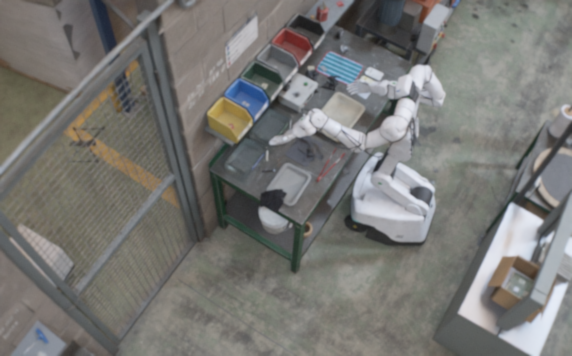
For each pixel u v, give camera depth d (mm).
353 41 4213
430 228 4435
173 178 3360
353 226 4329
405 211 4077
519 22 5617
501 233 3587
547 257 2926
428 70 3358
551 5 5797
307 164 3677
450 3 5231
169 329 3993
